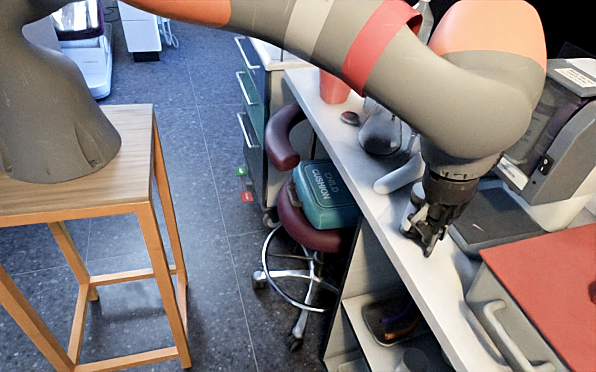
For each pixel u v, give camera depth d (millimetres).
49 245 1684
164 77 2889
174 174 2105
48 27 1744
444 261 676
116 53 3101
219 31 3645
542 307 491
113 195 779
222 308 1544
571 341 459
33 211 741
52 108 726
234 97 2775
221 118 2558
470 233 700
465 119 373
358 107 1046
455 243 710
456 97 364
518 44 373
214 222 1877
